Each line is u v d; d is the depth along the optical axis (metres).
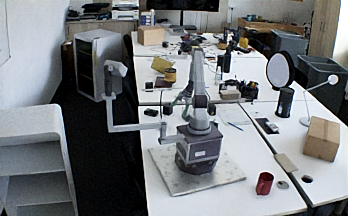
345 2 3.977
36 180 2.055
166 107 2.187
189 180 1.553
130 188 2.530
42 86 3.431
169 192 1.487
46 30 3.517
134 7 4.590
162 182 1.555
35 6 2.987
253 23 4.965
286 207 1.387
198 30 5.304
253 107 2.375
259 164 1.717
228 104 2.409
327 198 1.416
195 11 5.163
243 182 1.570
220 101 2.436
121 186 2.545
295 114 2.295
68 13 4.785
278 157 1.761
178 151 1.649
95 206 2.299
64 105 3.855
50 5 3.611
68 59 4.402
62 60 4.398
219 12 5.218
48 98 3.707
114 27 4.639
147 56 3.363
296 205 1.396
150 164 1.689
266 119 2.201
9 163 1.781
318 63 3.135
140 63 3.149
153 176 1.595
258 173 1.640
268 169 1.673
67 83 4.348
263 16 5.361
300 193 1.541
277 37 4.360
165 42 3.644
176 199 1.443
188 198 1.452
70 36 4.622
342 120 3.796
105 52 3.783
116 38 3.842
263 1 5.228
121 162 2.853
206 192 1.496
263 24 4.991
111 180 2.607
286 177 1.604
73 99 4.027
